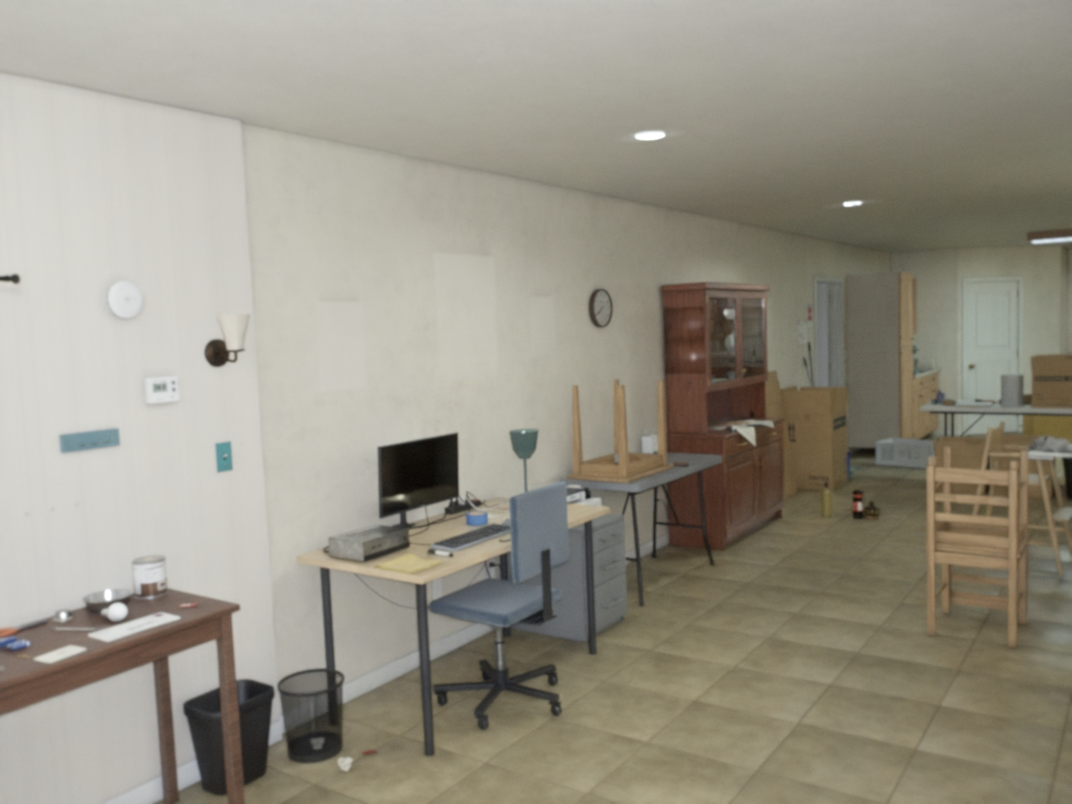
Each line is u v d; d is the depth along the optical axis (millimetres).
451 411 4623
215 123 3396
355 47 2666
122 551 3113
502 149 4251
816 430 8521
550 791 3187
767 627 4800
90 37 2490
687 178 5316
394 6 2346
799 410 8592
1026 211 7816
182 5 2281
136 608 2940
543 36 2634
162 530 3238
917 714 3685
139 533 3165
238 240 3488
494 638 4797
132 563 3052
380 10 2371
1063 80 3378
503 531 3974
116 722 3104
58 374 2923
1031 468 7815
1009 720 3599
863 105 3652
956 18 2618
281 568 3733
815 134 4190
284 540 3744
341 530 4007
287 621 3763
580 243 5635
